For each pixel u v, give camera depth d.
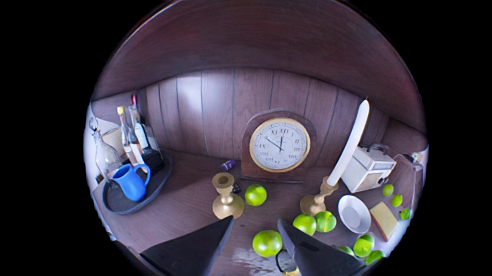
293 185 0.301
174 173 0.285
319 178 0.330
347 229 0.147
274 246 0.111
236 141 0.361
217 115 0.319
